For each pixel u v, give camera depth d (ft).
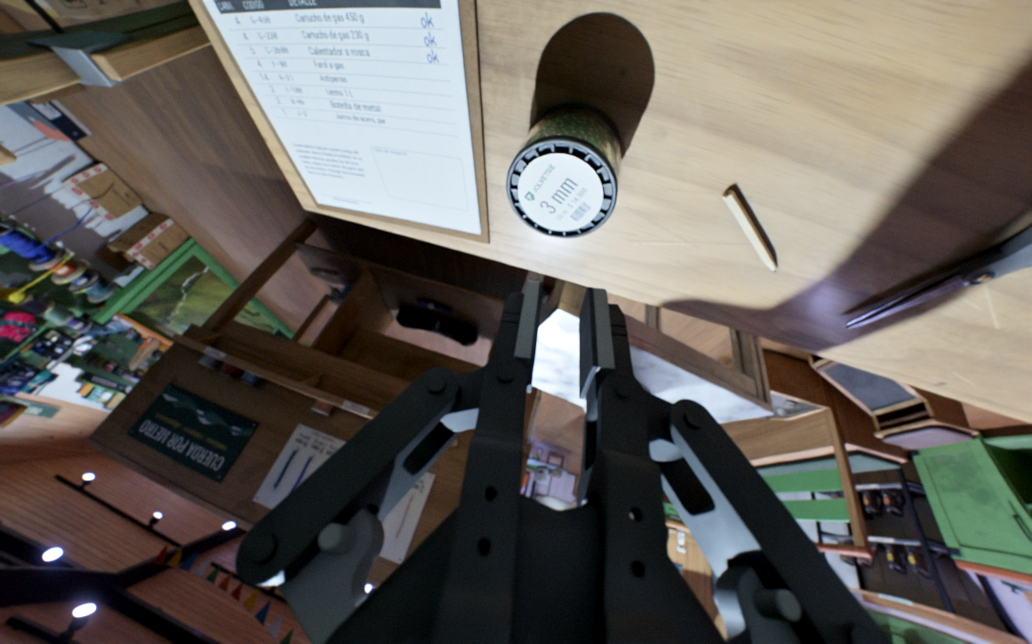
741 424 6.795
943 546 5.385
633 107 0.594
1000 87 0.385
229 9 0.603
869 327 0.848
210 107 4.219
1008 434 4.783
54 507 10.865
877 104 0.453
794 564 0.171
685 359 1.541
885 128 0.475
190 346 3.860
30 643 5.822
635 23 0.483
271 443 3.629
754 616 0.171
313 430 3.763
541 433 15.814
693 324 5.269
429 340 9.479
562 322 1.456
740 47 0.463
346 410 3.961
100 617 7.533
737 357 1.859
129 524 11.695
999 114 0.406
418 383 0.258
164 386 3.835
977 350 0.774
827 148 0.535
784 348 5.052
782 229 0.701
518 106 0.658
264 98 0.785
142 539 11.259
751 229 0.704
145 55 0.663
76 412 14.066
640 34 0.494
